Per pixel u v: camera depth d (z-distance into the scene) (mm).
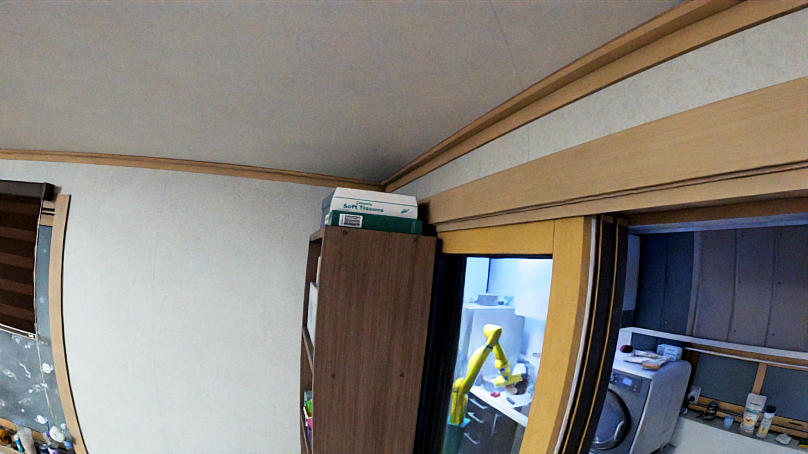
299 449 1276
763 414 926
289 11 365
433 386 987
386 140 901
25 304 826
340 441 792
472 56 467
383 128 813
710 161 268
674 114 310
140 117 704
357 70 536
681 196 317
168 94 592
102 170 1050
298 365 1311
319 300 802
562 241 517
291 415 1281
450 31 407
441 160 944
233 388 1208
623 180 387
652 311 1873
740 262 1333
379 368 842
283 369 1289
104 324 1026
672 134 314
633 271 2002
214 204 1231
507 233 663
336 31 419
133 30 343
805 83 147
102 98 557
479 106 645
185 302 1170
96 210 1039
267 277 1293
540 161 553
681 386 1306
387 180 1346
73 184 994
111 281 1055
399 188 1321
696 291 1589
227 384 1201
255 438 1214
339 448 789
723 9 208
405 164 1127
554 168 518
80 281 996
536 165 562
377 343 844
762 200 295
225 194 1248
